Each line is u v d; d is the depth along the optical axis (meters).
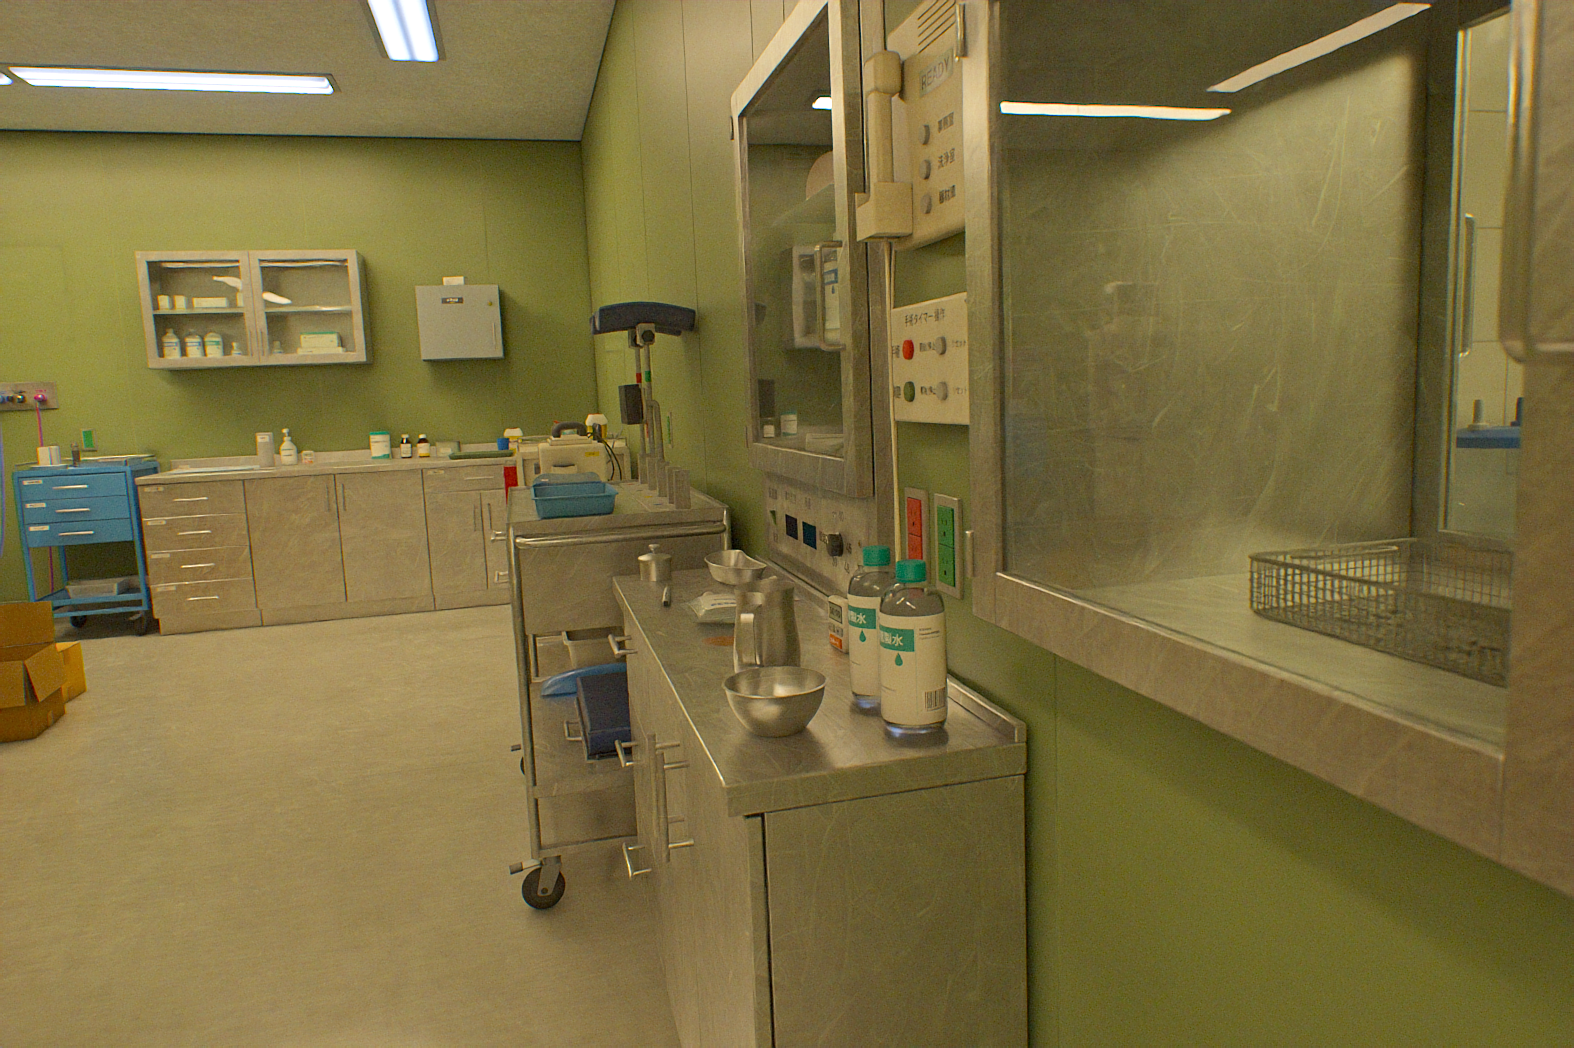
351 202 5.912
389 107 5.337
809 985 1.030
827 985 1.035
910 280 1.296
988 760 1.054
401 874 2.563
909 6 1.236
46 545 5.272
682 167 2.845
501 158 6.094
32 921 2.403
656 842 1.829
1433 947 0.597
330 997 2.043
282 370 5.919
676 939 1.635
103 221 5.606
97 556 5.782
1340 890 0.664
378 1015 1.976
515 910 2.359
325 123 5.588
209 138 5.692
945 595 1.261
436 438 6.178
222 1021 1.978
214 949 2.244
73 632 5.603
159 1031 1.955
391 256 6.000
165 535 5.332
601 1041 1.868
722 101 2.285
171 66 4.562
